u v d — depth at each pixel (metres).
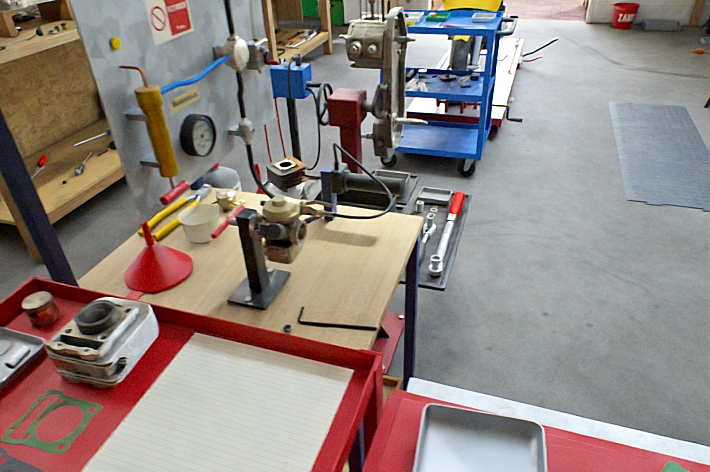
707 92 3.839
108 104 0.619
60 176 2.594
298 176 1.568
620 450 0.570
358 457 0.853
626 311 1.938
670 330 1.848
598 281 2.089
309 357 0.679
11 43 2.062
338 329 0.791
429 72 2.997
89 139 2.960
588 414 1.572
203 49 0.778
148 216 0.717
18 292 0.776
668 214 2.480
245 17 0.874
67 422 0.609
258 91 0.953
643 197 2.611
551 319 1.918
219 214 1.091
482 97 2.565
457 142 2.948
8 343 0.720
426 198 1.508
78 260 2.358
